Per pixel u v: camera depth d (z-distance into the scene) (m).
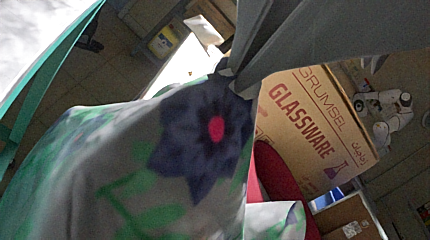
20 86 0.175
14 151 0.615
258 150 0.336
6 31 0.145
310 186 0.462
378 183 3.203
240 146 0.096
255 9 0.057
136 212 0.069
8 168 0.718
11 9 0.157
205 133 0.080
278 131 0.382
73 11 0.232
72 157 0.088
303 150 0.406
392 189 3.276
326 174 0.443
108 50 1.703
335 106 0.355
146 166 0.072
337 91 0.347
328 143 0.398
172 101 0.079
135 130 0.077
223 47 2.043
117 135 0.079
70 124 0.133
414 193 2.968
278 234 0.156
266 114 0.364
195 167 0.079
